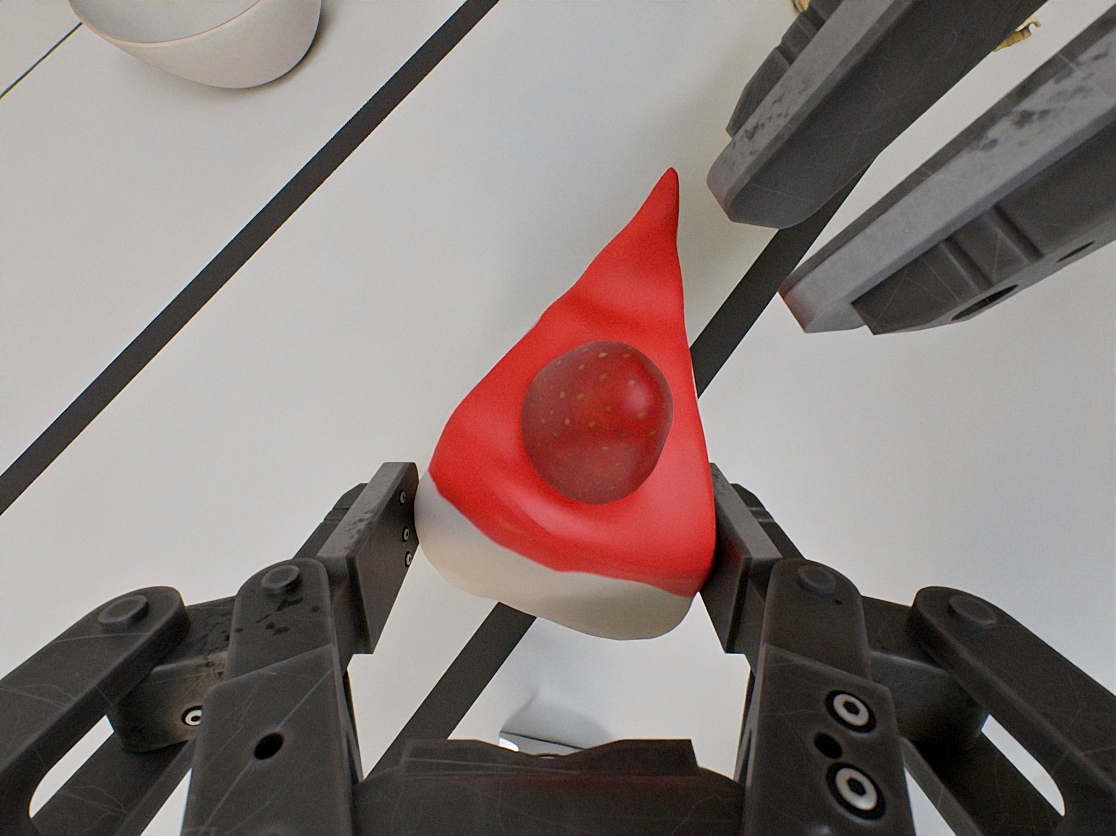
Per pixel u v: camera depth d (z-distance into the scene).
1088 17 0.280
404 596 0.243
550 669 0.229
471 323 0.274
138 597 0.064
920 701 0.064
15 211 0.325
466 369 0.268
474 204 0.291
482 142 0.301
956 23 0.051
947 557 0.224
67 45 0.356
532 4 0.322
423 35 0.325
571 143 0.295
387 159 0.305
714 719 0.218
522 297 0.274
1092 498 0.224
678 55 0.302
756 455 0.242
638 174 0.285
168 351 0.289
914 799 0.204
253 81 0.311
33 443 0.283
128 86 0.341
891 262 0.050
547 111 0.302
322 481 0.261
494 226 0.287
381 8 0.334
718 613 0.088
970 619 0.061
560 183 0.289
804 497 0.236
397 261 0.288
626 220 0.279
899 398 0.242
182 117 0.329
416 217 0.293
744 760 0.054
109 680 0.055
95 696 0.054
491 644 0.234
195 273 0.299
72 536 0.268
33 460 0.280
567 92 0.304
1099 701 0.052
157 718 0.063
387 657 0.237
